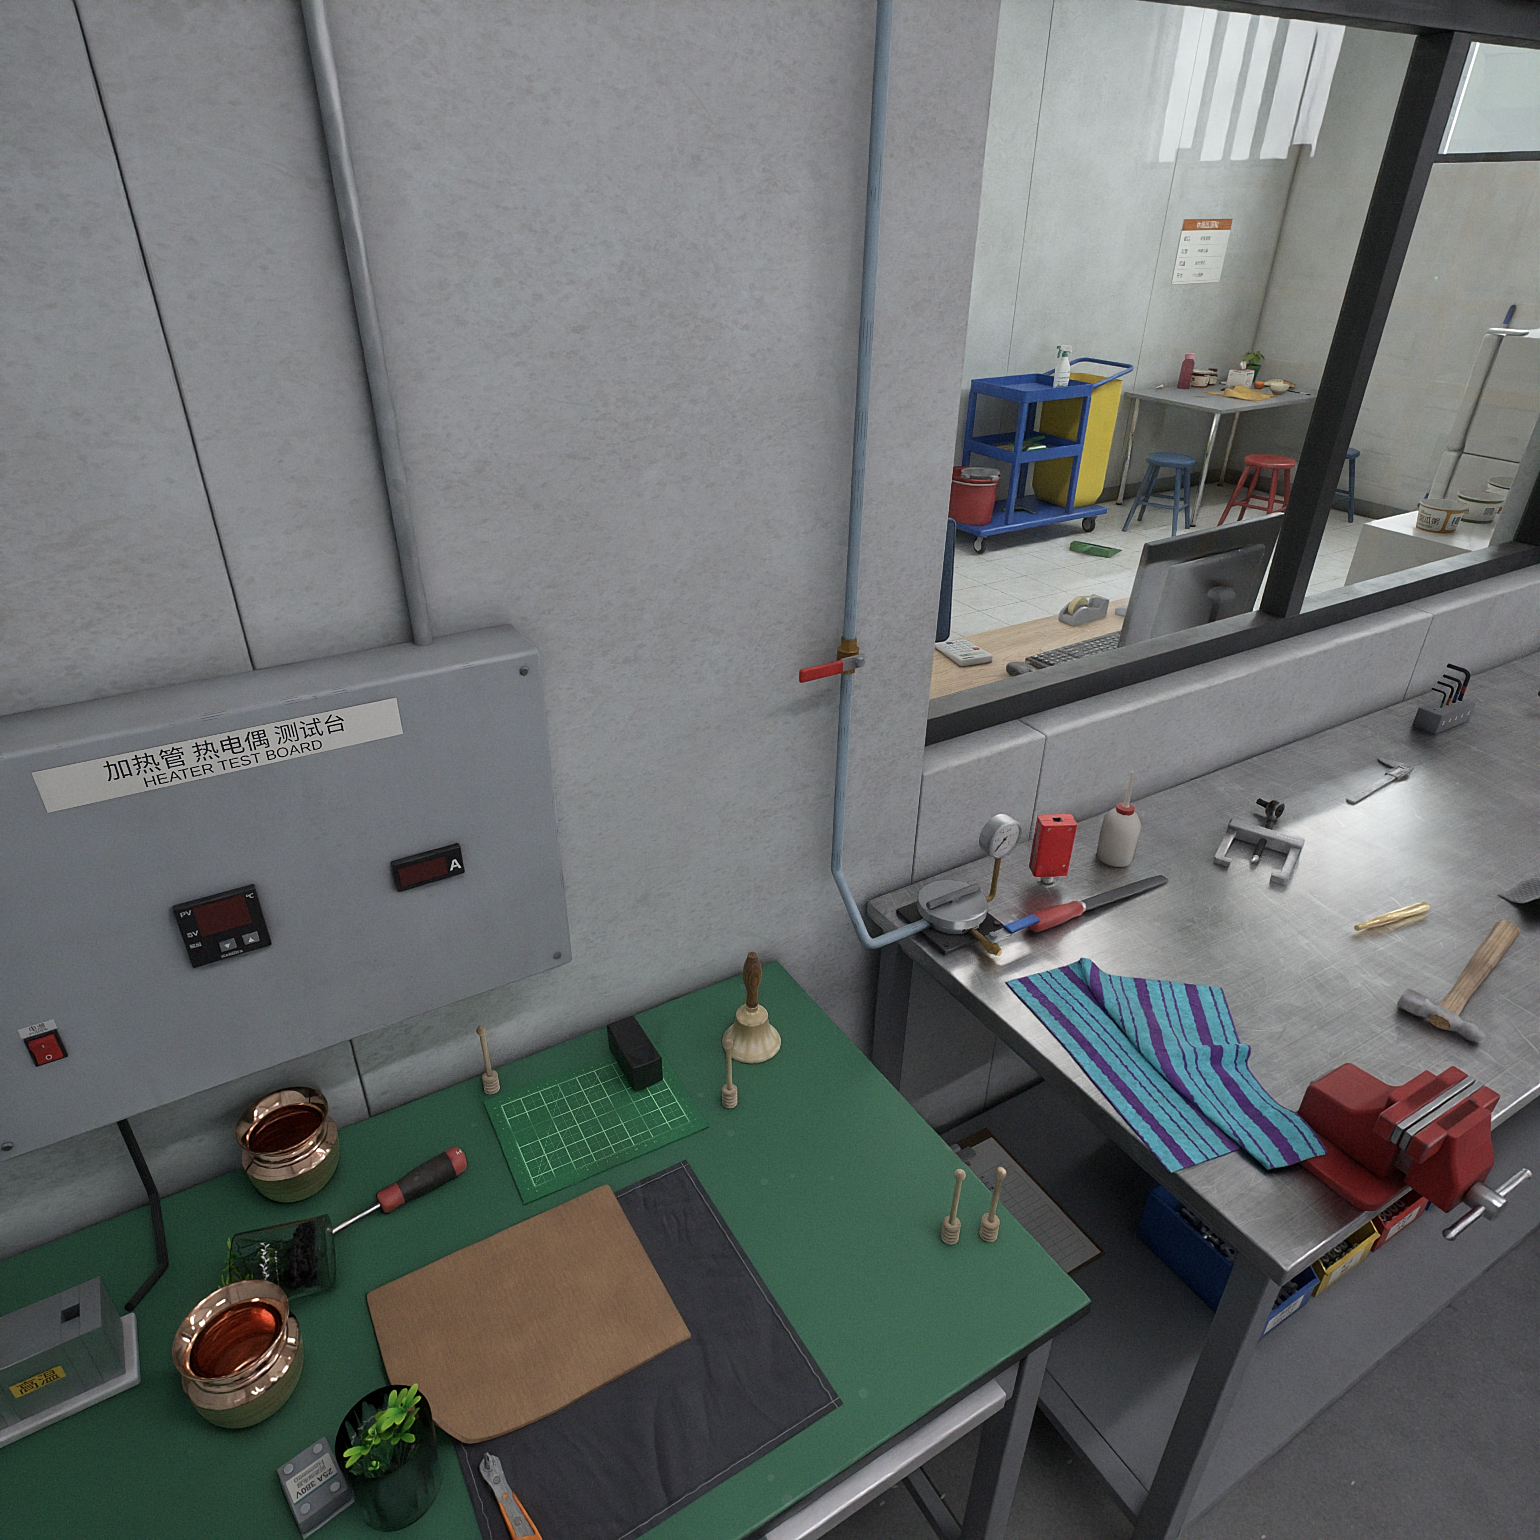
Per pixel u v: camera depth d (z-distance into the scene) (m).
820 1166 1.245
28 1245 1.149
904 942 1.567
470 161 0.912
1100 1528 1.622
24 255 0.788
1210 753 1.997
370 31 0.837
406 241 0.913
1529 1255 2.050
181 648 0.963
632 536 1.152
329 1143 1.190
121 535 0.899
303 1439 0.971
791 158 1.060
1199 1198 1.161
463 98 0.889
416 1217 1.179
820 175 1.084
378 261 0.909
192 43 0.785
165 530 0.914
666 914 1.433
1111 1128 1.261
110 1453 0.960
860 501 1.249
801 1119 1.308
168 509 0.908
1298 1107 1.271
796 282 1.122
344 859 1.044
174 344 0.859
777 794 1.443
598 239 0.996
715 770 1.365
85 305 0.819
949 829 1.679
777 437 1.193
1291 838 1.756
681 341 1.083
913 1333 1.065
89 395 0.845
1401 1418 1.774
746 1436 0.975
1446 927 1.589
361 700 0.981
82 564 0.893
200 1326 0.973
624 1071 1.356
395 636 1.062
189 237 0.834
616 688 1.229
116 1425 0.981
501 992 1.341
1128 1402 1.594
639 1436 0.974
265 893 1.016
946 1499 1.654
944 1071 2.001
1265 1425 1.568
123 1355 1.022
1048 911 1.567
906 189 1.142
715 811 1.397
